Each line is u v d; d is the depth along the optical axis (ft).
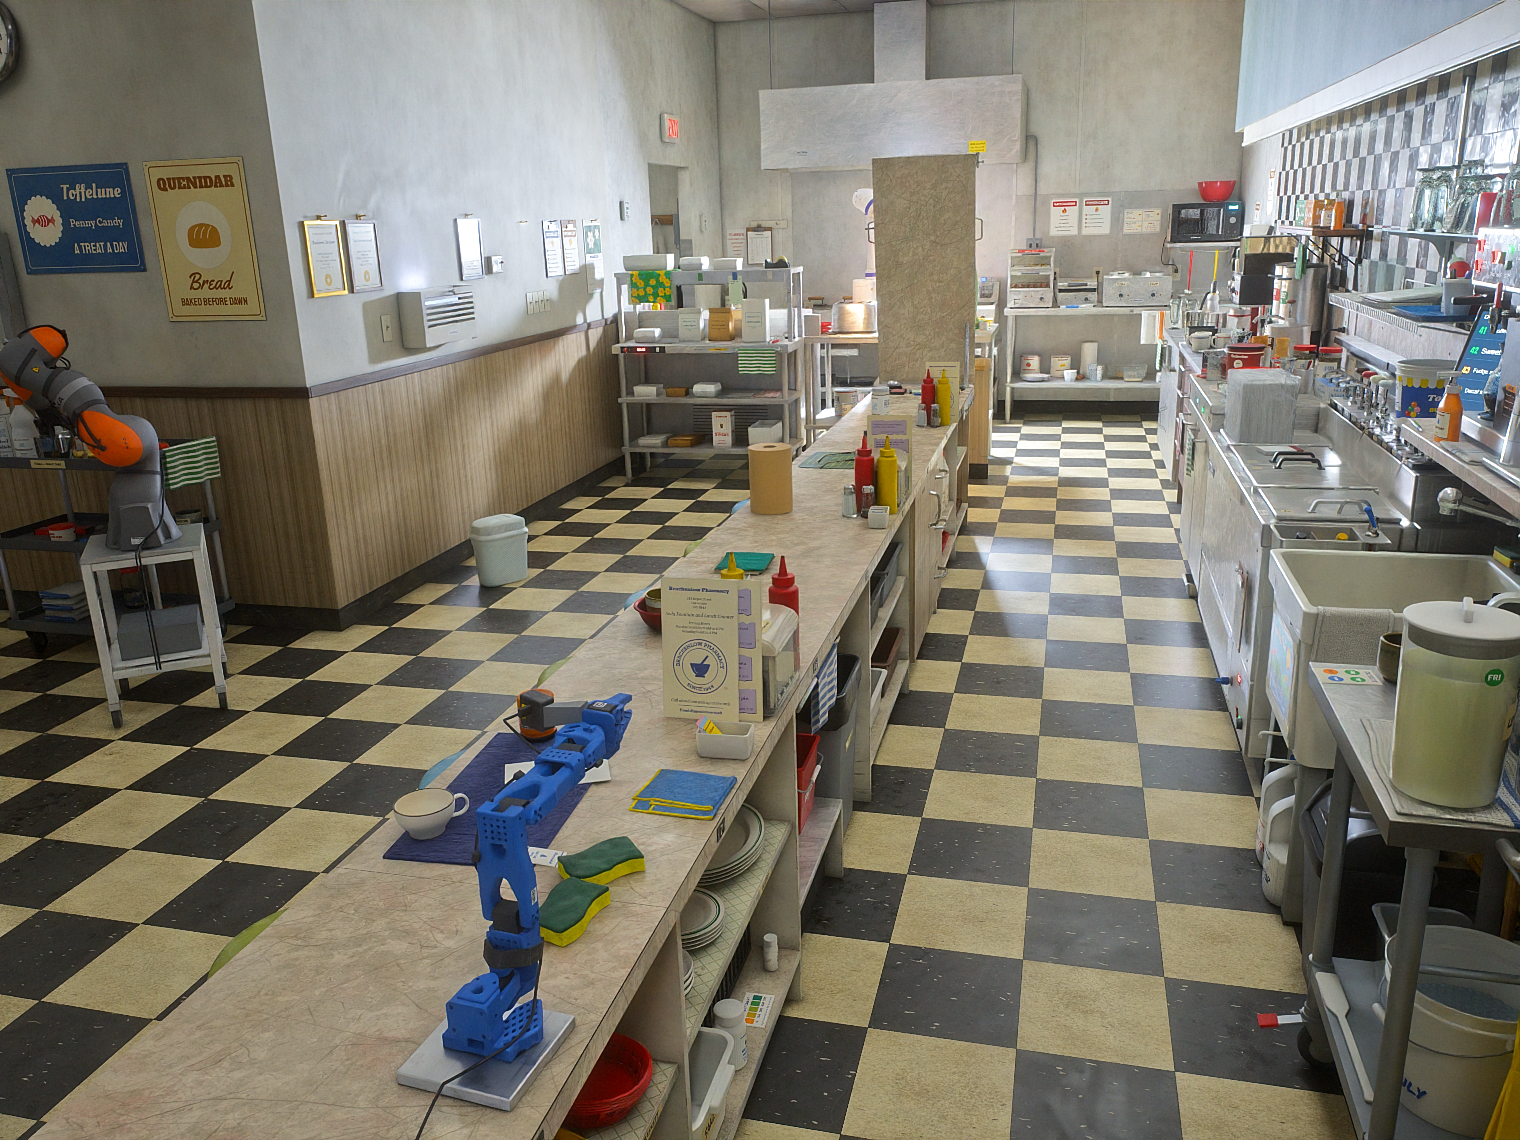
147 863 10.457
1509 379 8.510
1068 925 9.104
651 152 27.450
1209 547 14.254
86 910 9.753
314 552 16.117
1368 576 9.543
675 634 6.940
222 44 14.357
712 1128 6.311
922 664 14.480
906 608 13.321
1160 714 12.830
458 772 6.420
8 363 12.829
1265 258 19.709
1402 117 14.822
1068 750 12.049
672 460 27.404
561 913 4.923
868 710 10.856
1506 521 8.456
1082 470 24.927
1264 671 10.774
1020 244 31.232
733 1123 6.657
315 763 12.323
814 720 8.594
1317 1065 7.493
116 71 14.823
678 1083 5.716
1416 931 5.500
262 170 14.700
